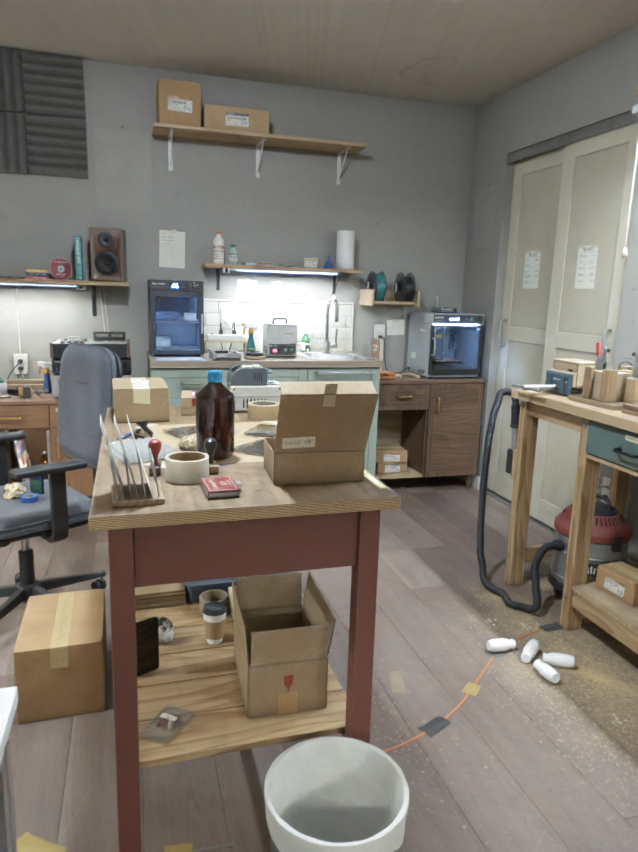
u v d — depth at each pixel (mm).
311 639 1494
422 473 4204
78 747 1815
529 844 1541
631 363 2976
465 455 4244
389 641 2406
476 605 2707
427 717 1984
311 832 1370
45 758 1770
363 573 1366
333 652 2323
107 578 2855
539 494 3707
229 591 1985
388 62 3431
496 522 3704
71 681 1921
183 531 1246
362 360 3741
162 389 1954
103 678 1949
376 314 4304
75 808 1607
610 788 1725
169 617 1952
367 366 3740
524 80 3659
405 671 2219
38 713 1911
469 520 3723
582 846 1542
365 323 4295
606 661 2323
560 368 2663
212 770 1742
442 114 4158
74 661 1911
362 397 1305
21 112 3488
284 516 1256
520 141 3757
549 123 3499
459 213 4326
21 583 2477
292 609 1770
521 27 2947
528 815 1626
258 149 3880
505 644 2344
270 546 1304
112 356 2387
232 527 1273
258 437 1804
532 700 2084
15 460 3827
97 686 1948
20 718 1898
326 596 2744
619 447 2207
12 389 3522
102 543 3239
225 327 4023
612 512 2671
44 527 2264
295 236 4049
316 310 4177
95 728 1893
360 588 1371
